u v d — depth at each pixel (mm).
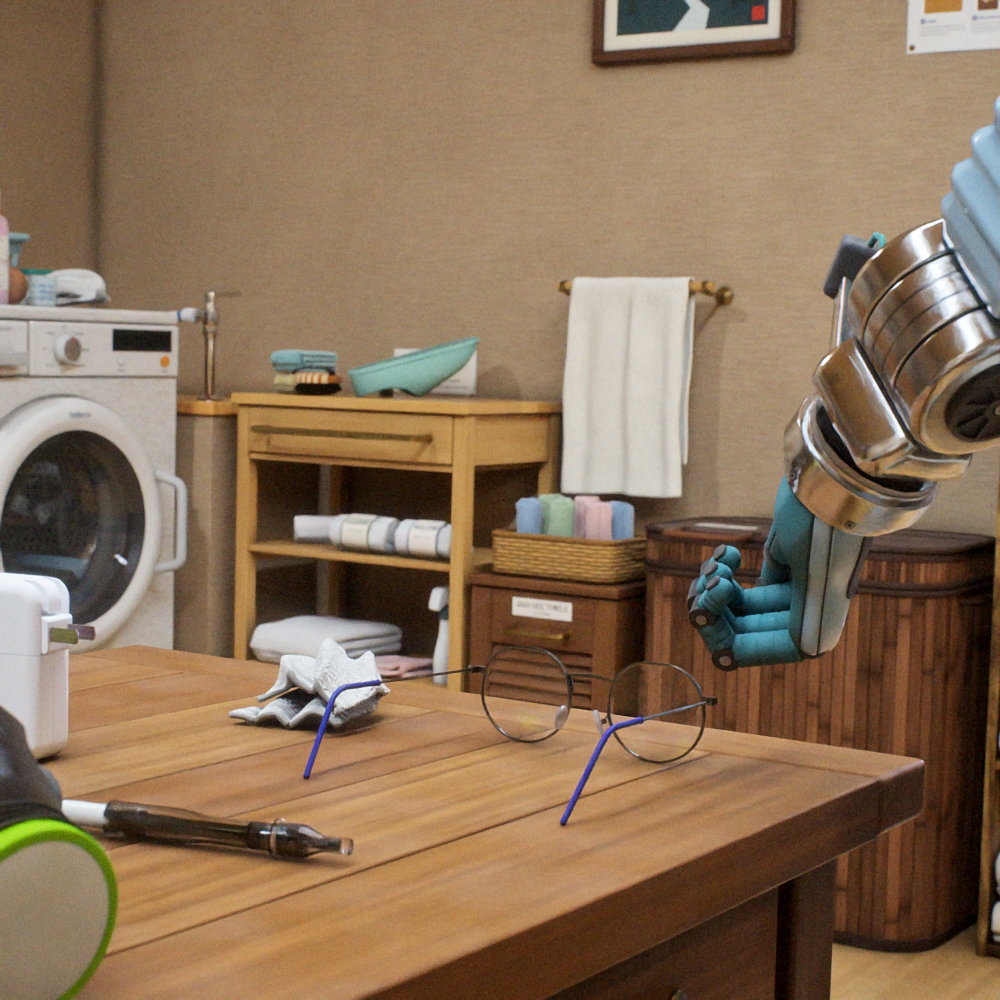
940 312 716
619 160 3629
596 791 831
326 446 3632
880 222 3347
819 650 835
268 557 3818
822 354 3419
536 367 3754
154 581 3745
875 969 2942
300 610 4049
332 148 4007
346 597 4044
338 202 4005
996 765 2995
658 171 3584
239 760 873
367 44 3943
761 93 3460
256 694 1039
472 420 3468
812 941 893
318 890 668
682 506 3590
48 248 4279
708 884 737
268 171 4105
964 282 719
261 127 4110
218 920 630
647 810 797
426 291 3892
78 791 804
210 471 3795
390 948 605
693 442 3571
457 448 3467
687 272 3561
